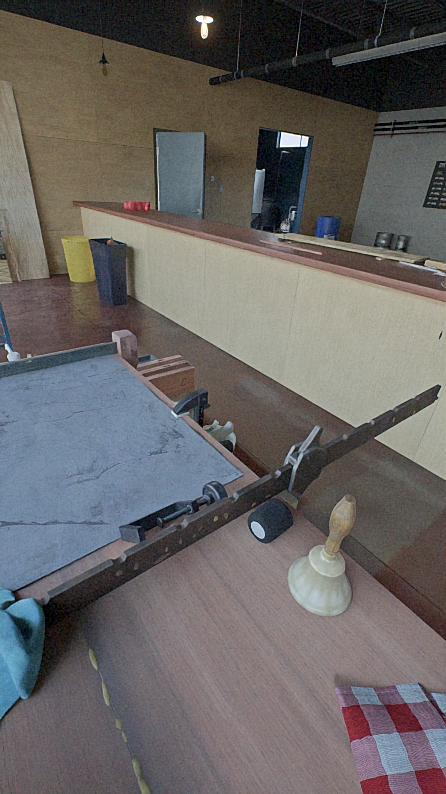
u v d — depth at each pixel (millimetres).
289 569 488
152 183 6318
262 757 329
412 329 2144
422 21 6672
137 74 5476
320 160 8315
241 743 337
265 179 12056
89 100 5269
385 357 2330
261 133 11673
